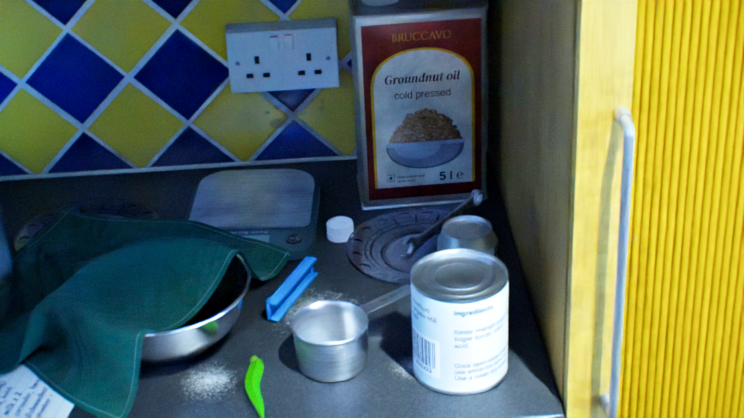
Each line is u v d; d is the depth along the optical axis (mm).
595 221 1238
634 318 1302
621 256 1215
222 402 1378
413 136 1685
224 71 1790
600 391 1335
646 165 1218
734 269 1277
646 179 1224
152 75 1788
